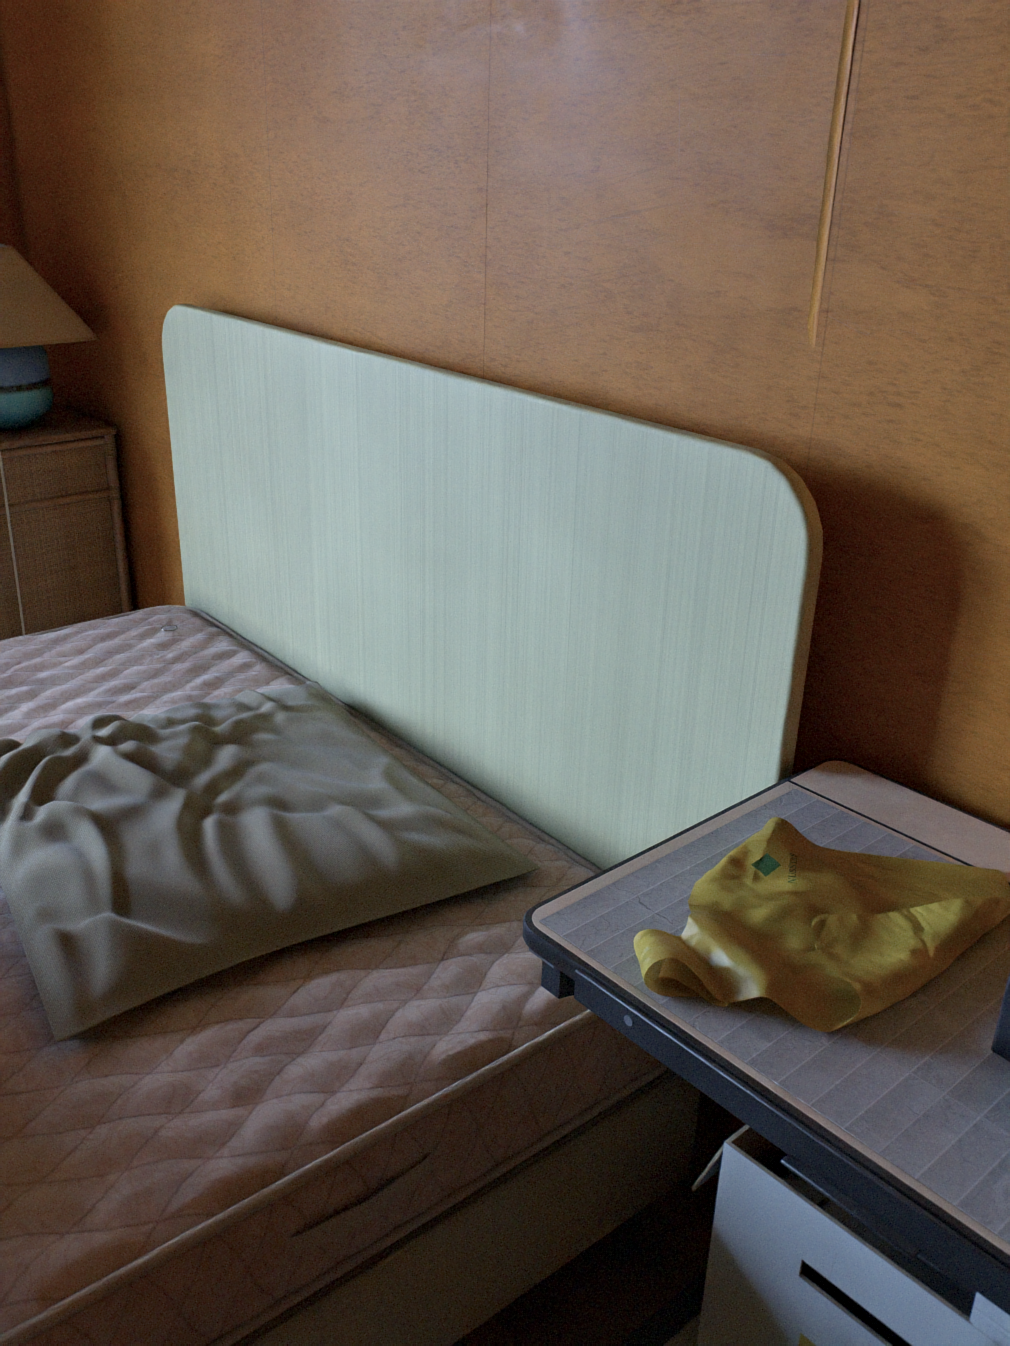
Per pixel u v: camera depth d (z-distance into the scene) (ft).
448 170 5.159
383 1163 3.731
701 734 4.367
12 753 5.158
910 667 4.041
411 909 4.671
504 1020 4.103
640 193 4.404
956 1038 2.879
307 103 5.800
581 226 4.663
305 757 5.387
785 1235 3.541
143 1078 3.822
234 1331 3.551
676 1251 5.283
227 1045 3.954
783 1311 3.635
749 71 3.937
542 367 5.025
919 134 3.561
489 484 4.990
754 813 3.825
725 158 4.091
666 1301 5.053
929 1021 2.932
